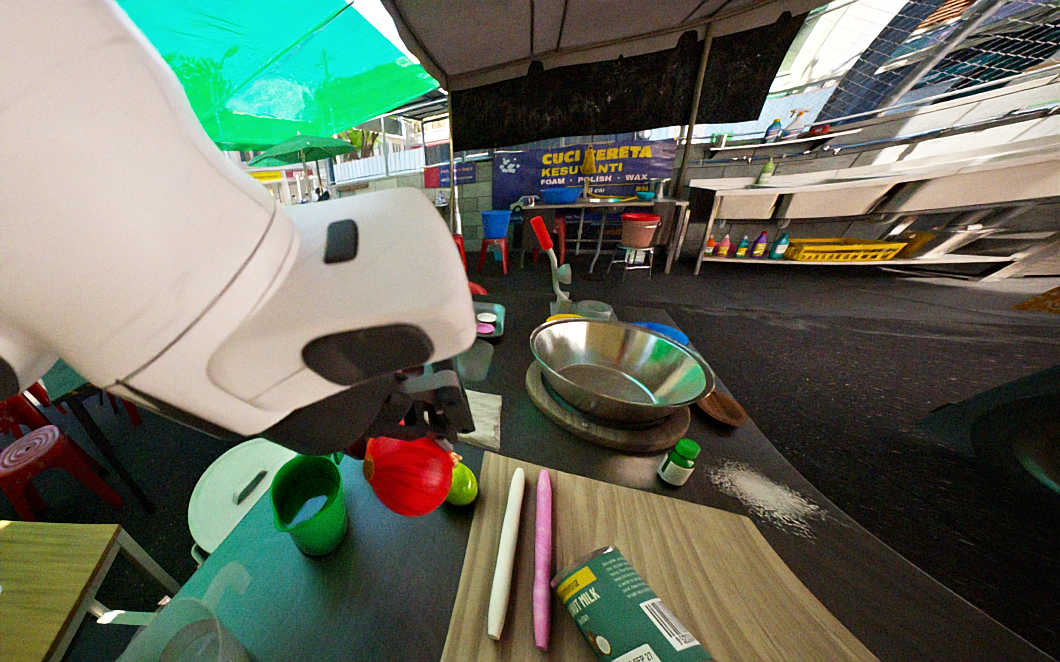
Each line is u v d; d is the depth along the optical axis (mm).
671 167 2610
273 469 853
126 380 66
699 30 2063
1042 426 721
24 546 475
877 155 1891
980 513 722
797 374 1183
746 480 291
